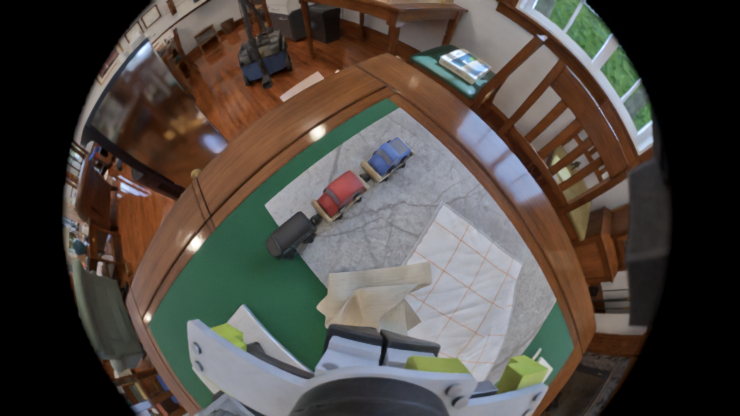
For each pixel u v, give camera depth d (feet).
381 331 0.404
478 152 0.939
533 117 2.922
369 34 4.547
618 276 1.839
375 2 1.659
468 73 2.263
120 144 0.743
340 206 0.709
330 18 3.721
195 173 0.897
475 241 0.814
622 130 0.826
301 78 4.199
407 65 1.093
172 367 0.541
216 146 2.691
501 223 0.843
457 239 0.814
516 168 0.933
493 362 0.671
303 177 0.861
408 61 2.626
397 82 1.038
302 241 0.722
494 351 0.687
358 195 0.731
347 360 0.218
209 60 4.877
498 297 0.732
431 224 0.826
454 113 0.996
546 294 0.756
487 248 0.809
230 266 0.763
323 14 3.444
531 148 1.670
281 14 3.559
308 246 0.793
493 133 0.982
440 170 0.891
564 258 0.815
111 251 2.217
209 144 2.498
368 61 1.089
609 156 0.755
